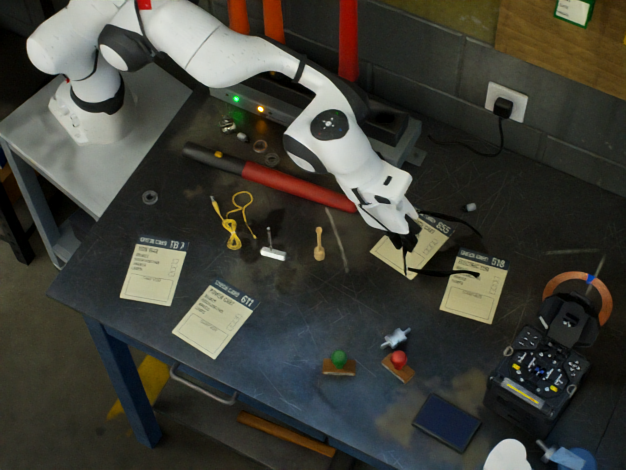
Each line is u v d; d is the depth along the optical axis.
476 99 2.411
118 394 2.821
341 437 2.160
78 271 2.357
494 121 2.441
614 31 2.024
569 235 2.376
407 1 2.272
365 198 2.106
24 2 3.021
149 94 2.792
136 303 2.316
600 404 2.181
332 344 2.260
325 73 2.135
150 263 2.361
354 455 2.292
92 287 2.337
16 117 2.766
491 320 2.277
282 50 2.128
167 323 2.291
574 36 2.085
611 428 2.155
